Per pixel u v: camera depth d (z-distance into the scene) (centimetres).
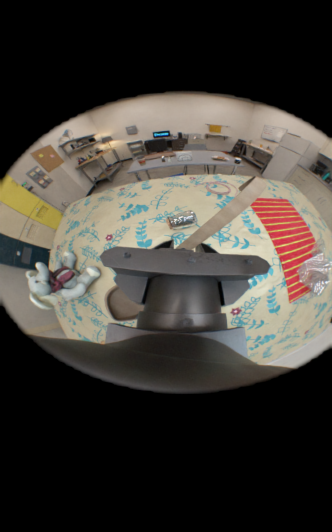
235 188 42.9
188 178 46.5
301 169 83.6
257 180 8.4
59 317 19.5
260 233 33.5
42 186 56.6
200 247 11.4
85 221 38.8
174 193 41.8
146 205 39.7
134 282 7.6
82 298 25.6
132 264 5.7
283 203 39.3
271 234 32.9
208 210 37.6
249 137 154.4
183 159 80.5
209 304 5.6
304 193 108.7
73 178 114.0
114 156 218.9
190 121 114.0
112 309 11.4
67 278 21.2
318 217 36.7
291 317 19.9
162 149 171.7
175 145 194.9
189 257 6.3
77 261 31.4
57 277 19.5
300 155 59.1
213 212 37.2
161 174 186.2
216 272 5.8
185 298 5.6
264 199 39.9
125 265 5.5
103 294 26.8
